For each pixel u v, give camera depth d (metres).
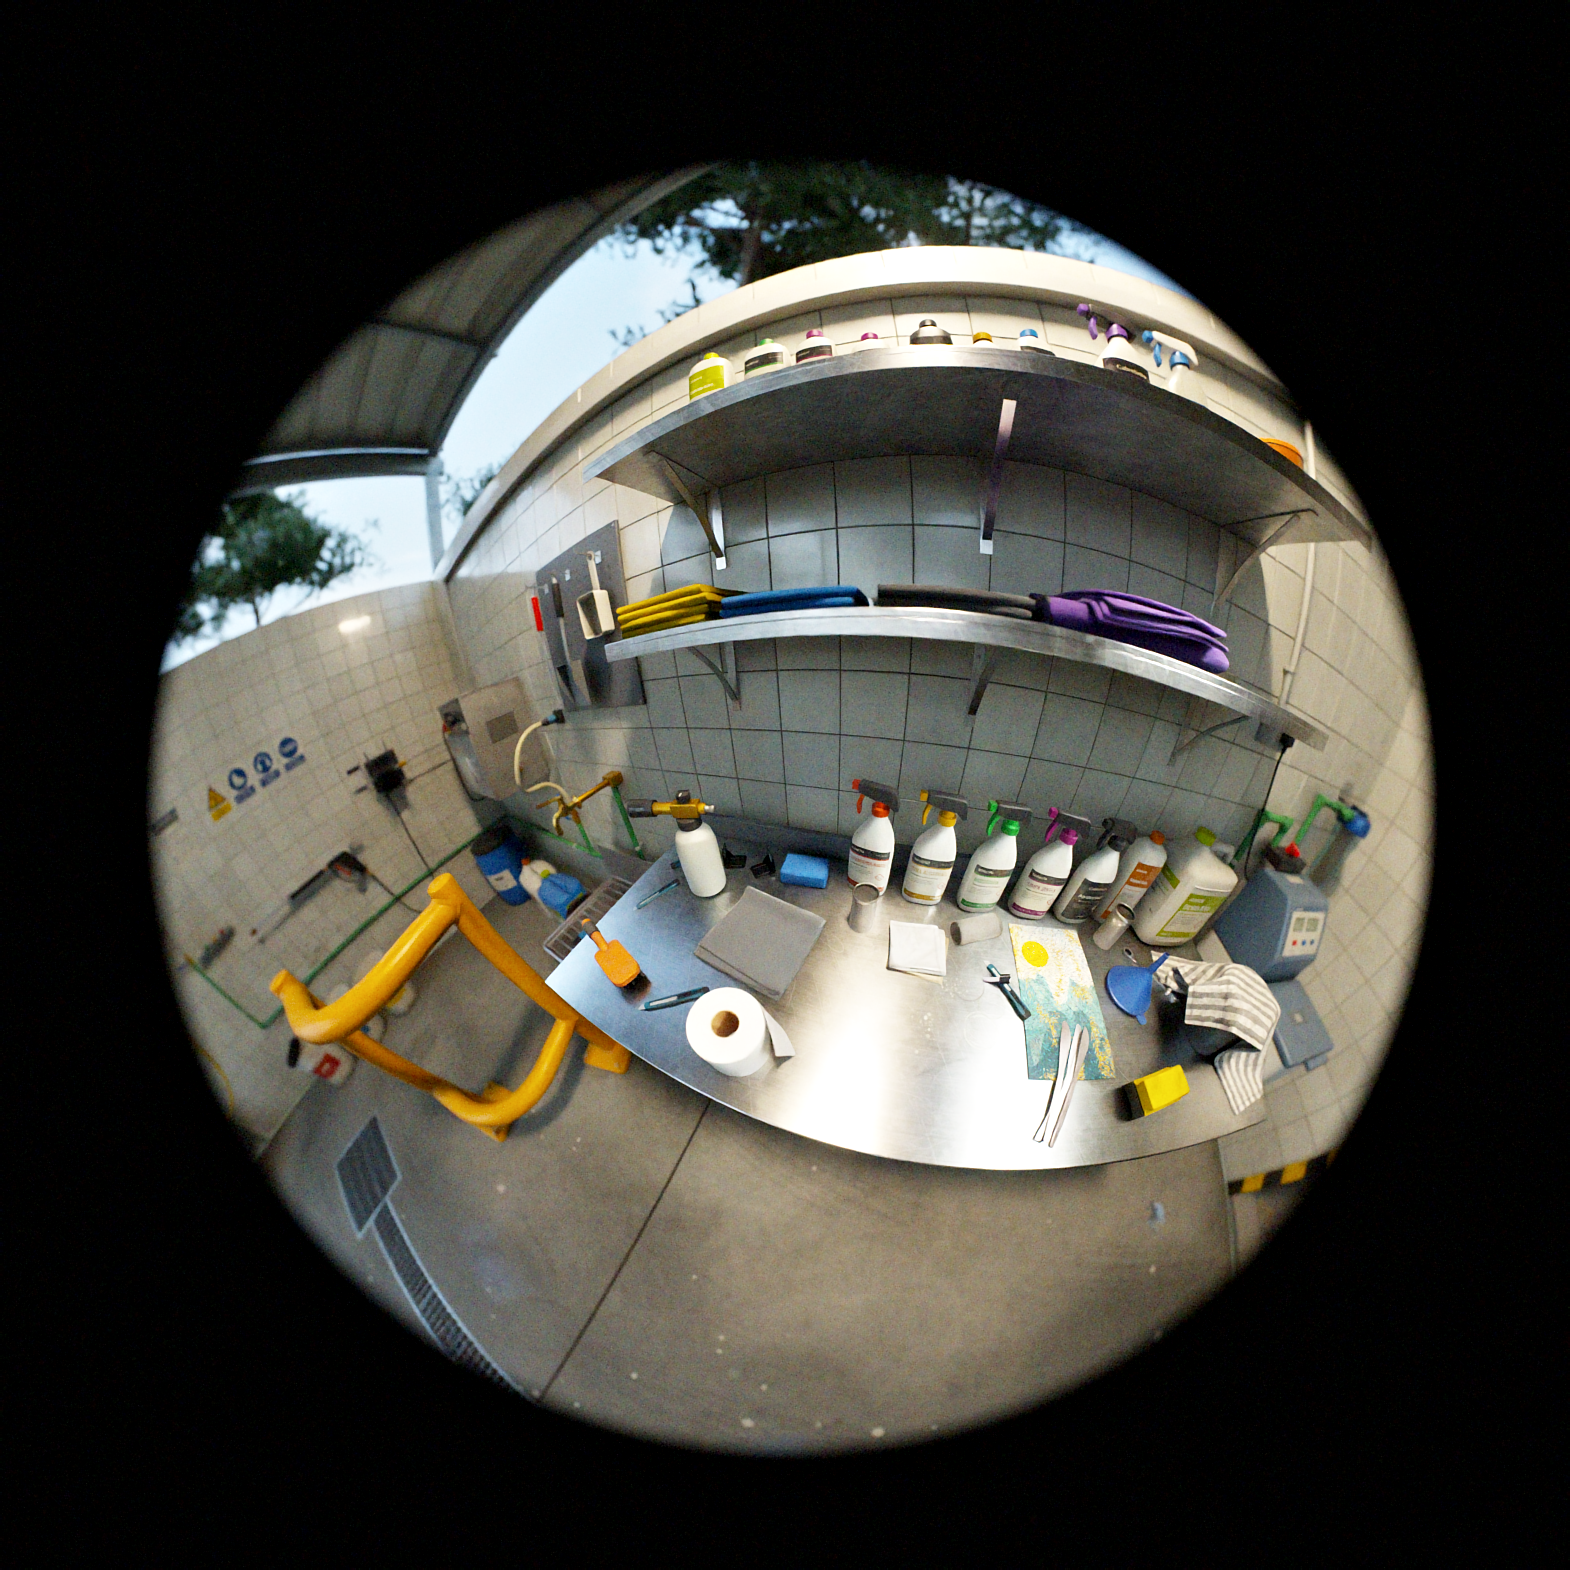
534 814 1.639
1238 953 0.279
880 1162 0.637
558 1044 0.706
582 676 0.780
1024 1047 0.325
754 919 0.603
